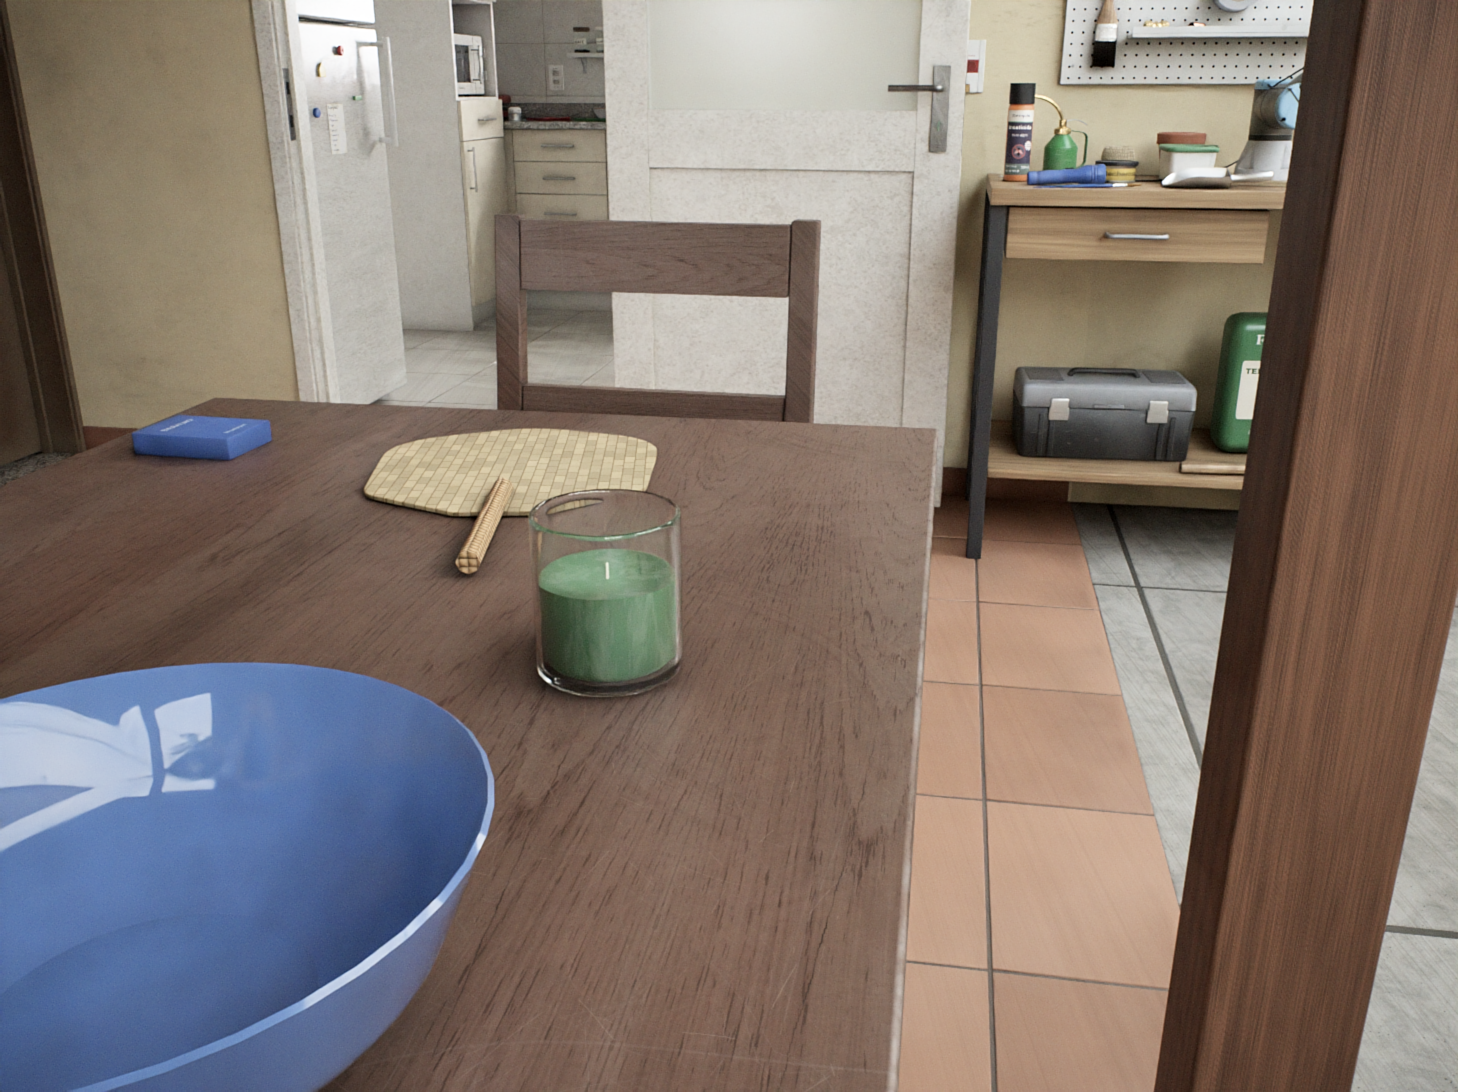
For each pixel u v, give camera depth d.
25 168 3.512
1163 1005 1.512
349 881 0.463
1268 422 0.879
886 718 0.628
